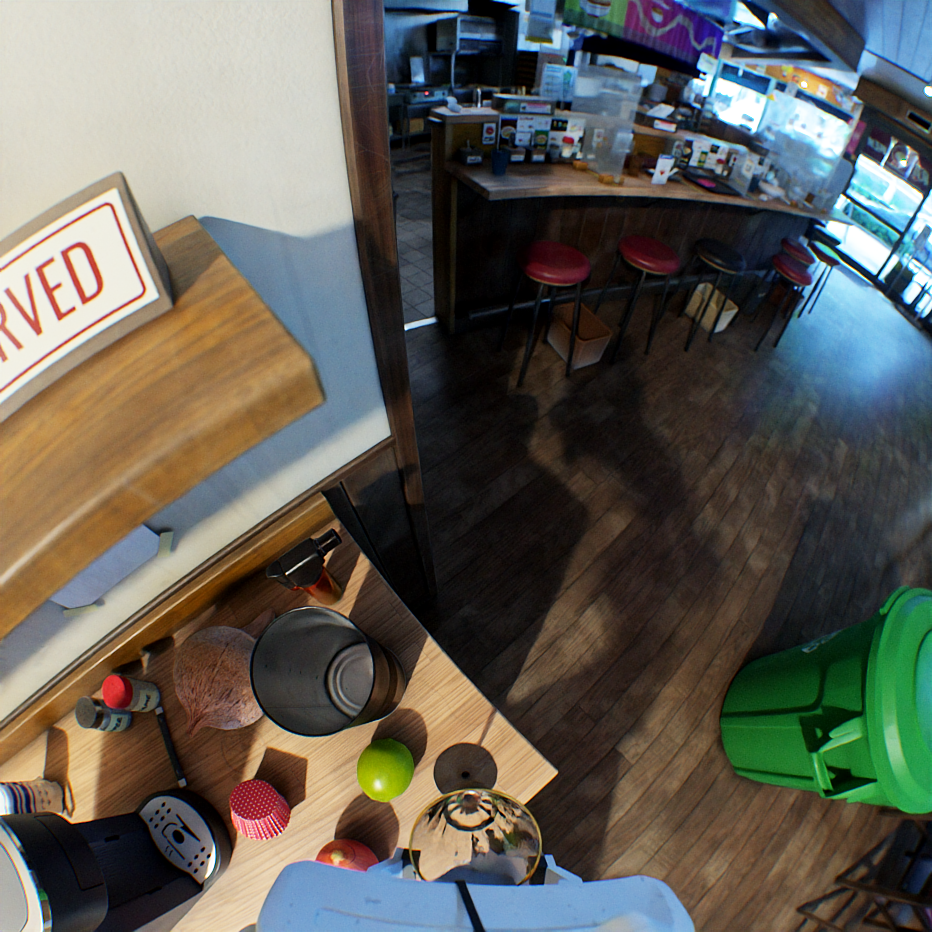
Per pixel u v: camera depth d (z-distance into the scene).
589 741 1.055
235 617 0.449
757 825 0.830
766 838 0.794
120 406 0.098
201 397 0.101
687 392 1.928
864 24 0.857
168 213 0.181
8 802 0.161
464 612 1.286
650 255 1.538
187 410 0.098
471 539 1.434
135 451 0.089
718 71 4.048
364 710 0.251
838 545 1.452
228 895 0.244
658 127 1.453
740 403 1.920
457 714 0.409
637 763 1.008
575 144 1.432
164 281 0.122
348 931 0.090
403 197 3.204
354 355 0.395
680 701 1.118
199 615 0.444
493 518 1.485
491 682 1.160
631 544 1.446
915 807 0.324
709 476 1.638
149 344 0.115
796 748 0.686
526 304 1.887
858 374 2.261
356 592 0.484
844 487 1.646
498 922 0.104
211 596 0.438
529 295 2.052
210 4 0.099
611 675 1.177
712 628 1.261
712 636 1.244
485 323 2.092
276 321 0.121
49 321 0.096
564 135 1.379
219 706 0.304
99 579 0.298
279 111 0.182
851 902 0.520
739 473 1.657
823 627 1.236
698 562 1.409
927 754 0.369
